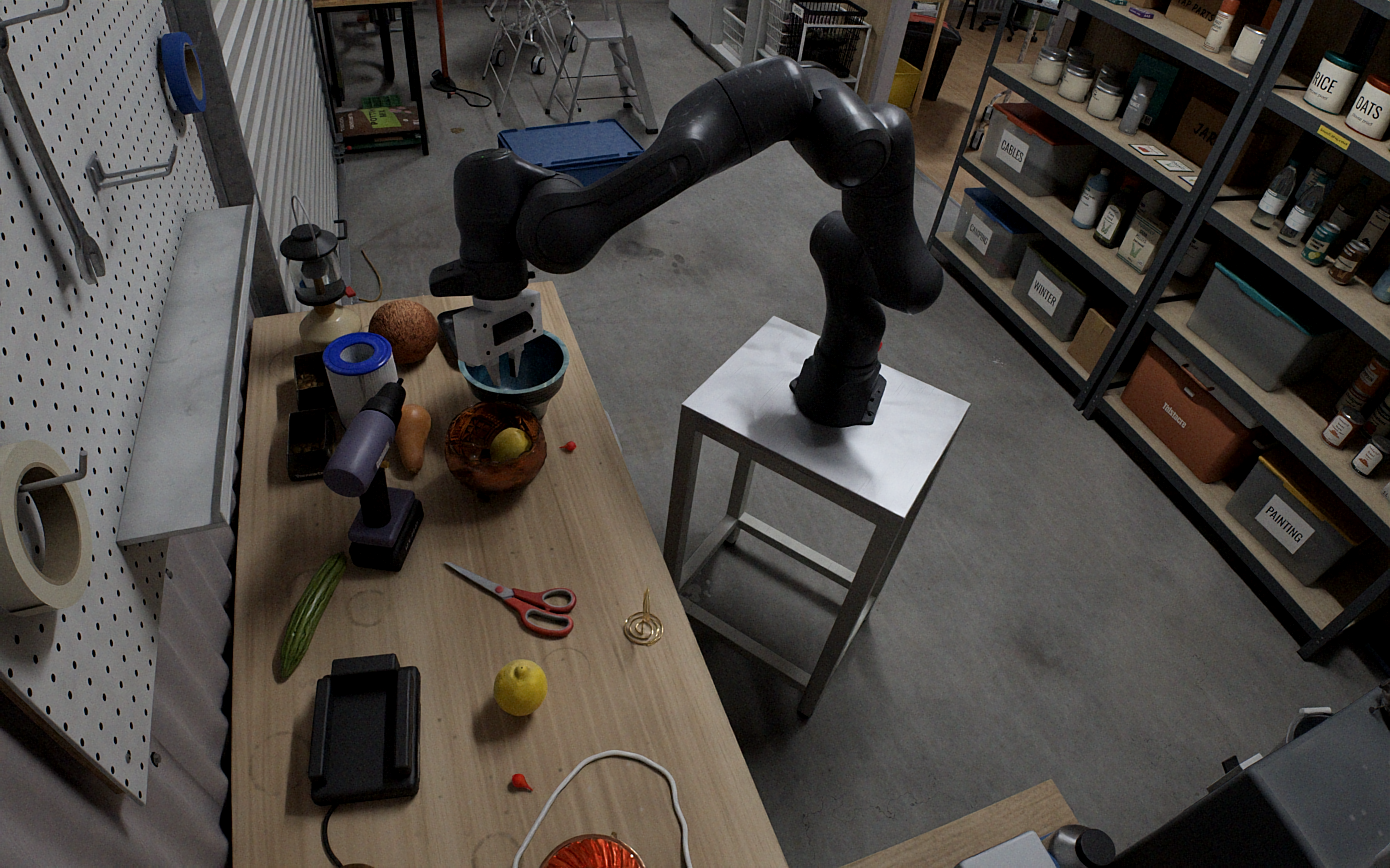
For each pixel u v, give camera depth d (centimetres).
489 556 110.5
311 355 131.0
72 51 66.1
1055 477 263.0
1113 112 265.0
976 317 330.2
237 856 78.2
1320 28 212.7
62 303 59.7
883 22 427.6
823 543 232.8
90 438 61.7
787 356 164.4
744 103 93.1
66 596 45.8
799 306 323.3
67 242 62.1
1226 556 243.4
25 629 46.0
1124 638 217.0
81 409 60.8
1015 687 203.0
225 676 93.4
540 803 86.6
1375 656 215.3
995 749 189.7
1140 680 207.1
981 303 338.7
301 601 98.1
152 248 85.4
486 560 109.9
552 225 88.9
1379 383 206.6
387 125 384.0
